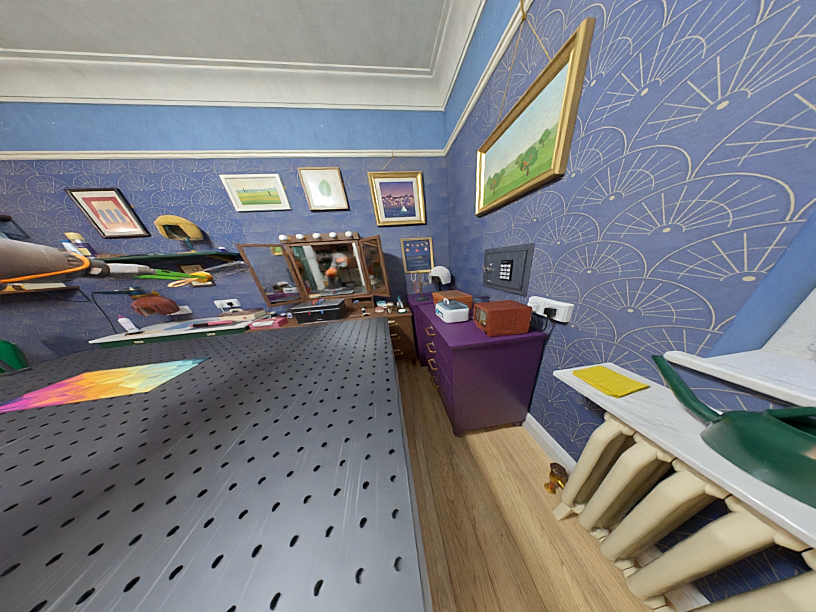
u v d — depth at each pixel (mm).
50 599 230
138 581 239
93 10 784
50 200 1216
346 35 933
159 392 636
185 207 1332
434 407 1217
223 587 229
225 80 1073
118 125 1126
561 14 517
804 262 304
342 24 889
